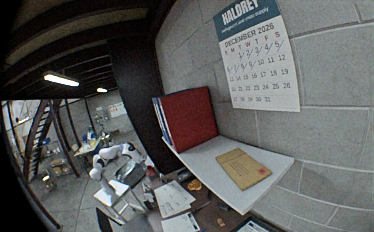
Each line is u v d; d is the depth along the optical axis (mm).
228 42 515
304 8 257
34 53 420
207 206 870
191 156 578
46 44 558
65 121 3826
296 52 326
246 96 518
